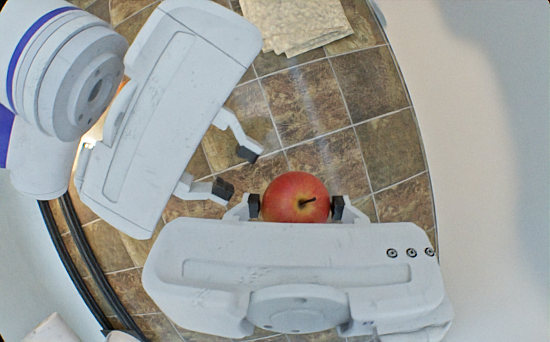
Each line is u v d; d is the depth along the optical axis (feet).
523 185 0.670
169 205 1.560
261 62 1.434
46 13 0.227
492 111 0.769
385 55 1.424
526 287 0.647
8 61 0.198
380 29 1.395
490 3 0.500
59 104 0.301
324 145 1.512
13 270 1.172
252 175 1.535
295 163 1.526
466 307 1.254
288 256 0.423
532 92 0.498
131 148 0.455
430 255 0.394
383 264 0.397
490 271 0.975
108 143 0.412
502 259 0.862
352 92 1.464
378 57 1.427
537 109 0.499
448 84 1.024
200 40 0.392
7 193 1.373
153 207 0.518
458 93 0.971
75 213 1.559
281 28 1.302
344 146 1.513
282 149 1.513
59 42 0.250
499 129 0.758
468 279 1.228
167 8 0.326
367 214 1.579
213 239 0.458
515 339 0.656
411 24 1.085
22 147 0.495
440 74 1.055
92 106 0.441
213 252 0.428
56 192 0.696
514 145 0.685
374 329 0.325
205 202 1.558
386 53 1.422
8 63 0.200
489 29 0.581
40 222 1.780
